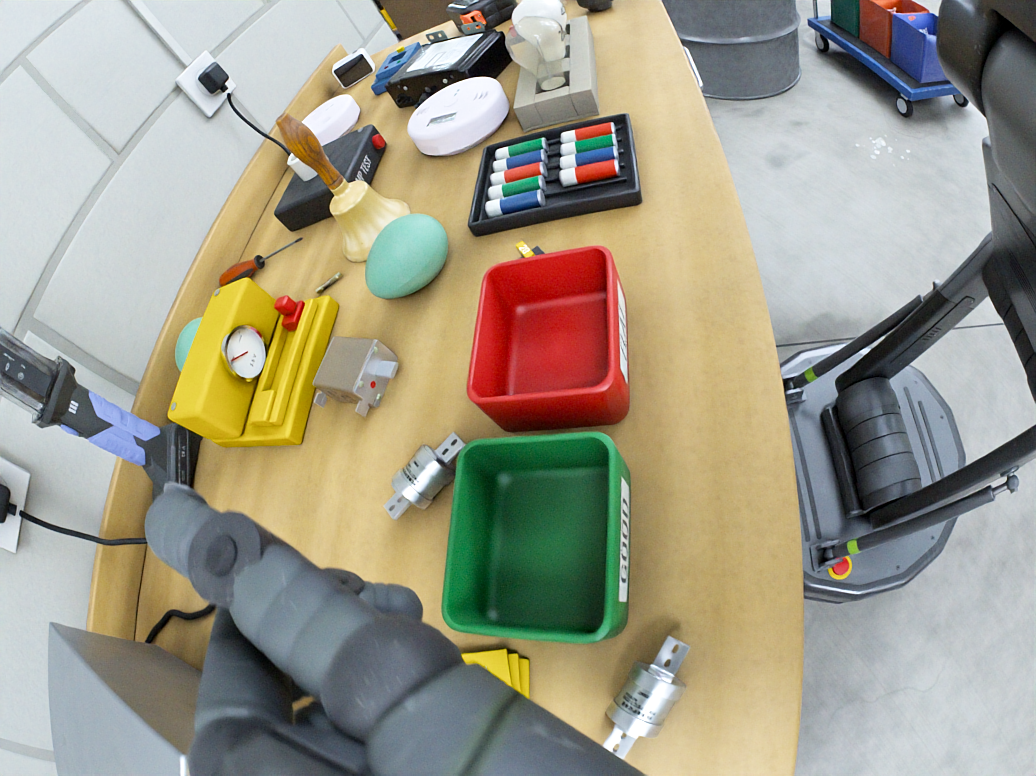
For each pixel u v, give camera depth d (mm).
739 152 1516
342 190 407
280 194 618
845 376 753
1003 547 713
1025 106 151
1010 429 810
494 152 442
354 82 734
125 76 372
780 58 1449
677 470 259
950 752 550
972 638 664
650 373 291
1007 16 119
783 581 211
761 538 226
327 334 410
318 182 493
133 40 366
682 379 281
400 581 288
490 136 473
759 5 1245
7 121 225
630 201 351
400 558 295
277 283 500
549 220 377
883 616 798
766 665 196
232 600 62
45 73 254
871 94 1426
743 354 273
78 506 343
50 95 274
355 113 617
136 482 404
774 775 165
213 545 67
